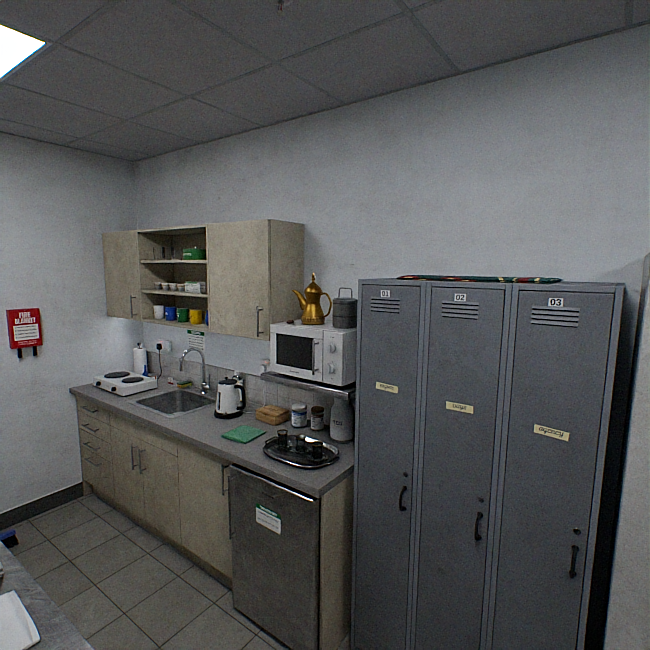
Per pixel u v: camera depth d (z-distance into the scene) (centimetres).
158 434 251.5
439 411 155.0
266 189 254.9
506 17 139.5
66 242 302.6
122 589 234.6
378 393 170.1
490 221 179.4
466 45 157.1
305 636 187.6
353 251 222.4
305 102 212.6
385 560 177.3
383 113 203.5
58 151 293.2
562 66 158.0
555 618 138.6
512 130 170.5
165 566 252.9
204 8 136.1
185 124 247.5
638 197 148.8
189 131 260.3
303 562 183.2
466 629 158.3
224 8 136.0
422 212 197.2
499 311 138.4
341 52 163.0
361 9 135.9
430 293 152.0
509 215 174.7
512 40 153.4
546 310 130.0
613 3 131.9
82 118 239.4
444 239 192.3
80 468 325.6
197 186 293.6
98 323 326.5
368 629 187.0
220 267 241.2
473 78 177.2
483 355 143.1
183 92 202.0
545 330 130.8
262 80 188.1
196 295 259.6
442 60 168.5
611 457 162.4
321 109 221.8
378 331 166.9
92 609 220.9
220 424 243.5
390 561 175.8
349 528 198.0
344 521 193.4
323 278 236.4
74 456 321.1
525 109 166.9
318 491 173.2
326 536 181.7
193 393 303.1
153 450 257.1
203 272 294.9
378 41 154.8
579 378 126.7
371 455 175.6
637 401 116.3
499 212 176.9
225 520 220.7
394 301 161.2
